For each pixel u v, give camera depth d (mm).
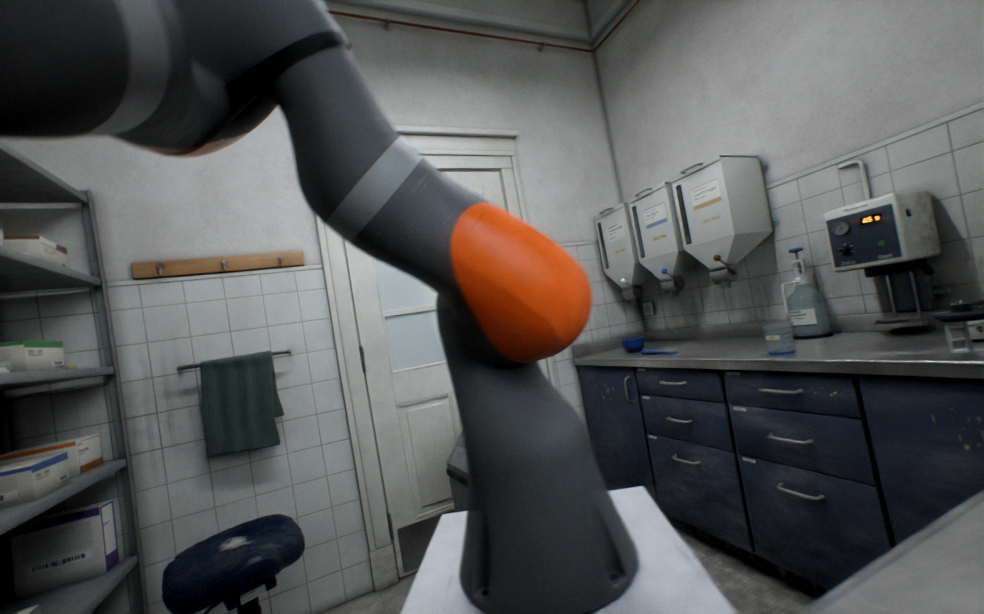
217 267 1838
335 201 428
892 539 1241
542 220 2568
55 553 1482
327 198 429
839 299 1739
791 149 1833
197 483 1744
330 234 2047
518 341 479
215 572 1293
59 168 1680
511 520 478
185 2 344
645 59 2482
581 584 452
